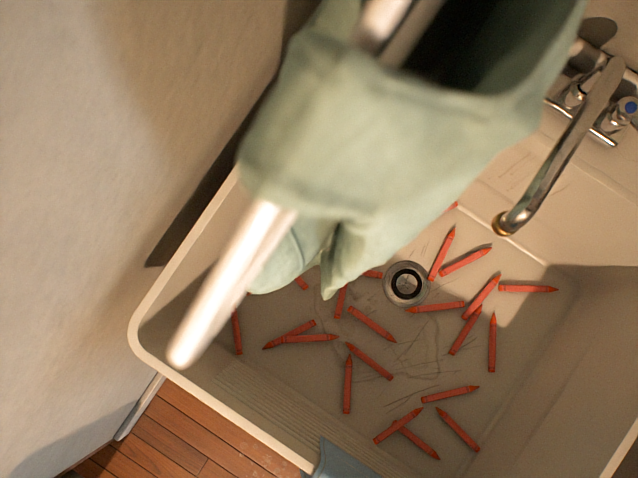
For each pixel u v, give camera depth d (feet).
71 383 2.813
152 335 2.635
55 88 1.279
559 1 0.967
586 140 2.496
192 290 2.919
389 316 3.535
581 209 2.774
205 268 2.889
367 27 0.505
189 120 2.109
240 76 2.314
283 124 0.516
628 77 2.362
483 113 0.618
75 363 2.671
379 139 0.542
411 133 0.569
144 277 2.833
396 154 0.587
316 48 0.484
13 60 1.108
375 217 0.867
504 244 3.556
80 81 1.348
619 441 2.453
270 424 2.595
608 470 2.431
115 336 3.018
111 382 3.601
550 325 3.534
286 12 2.342
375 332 3.530
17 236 1.517
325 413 3.503
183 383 2.445
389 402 3.511
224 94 2.274
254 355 3.522
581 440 2.680
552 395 3.128
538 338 3.530
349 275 1.530
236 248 0.598
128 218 2.157
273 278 1.580
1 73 1.100
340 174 0.560
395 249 1.219
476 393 3.514
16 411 2.343
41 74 1.207
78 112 1.420
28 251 1.620
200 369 2.723
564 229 3.049
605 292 3.271
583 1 0.760
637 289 3.007
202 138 2.356
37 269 1.738
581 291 3.506
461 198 3.472
